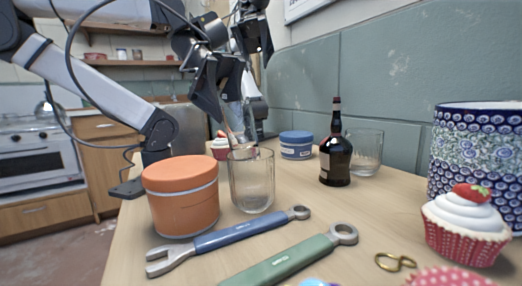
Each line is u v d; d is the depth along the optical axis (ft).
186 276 0.728
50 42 1.117
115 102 1.316
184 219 0.889
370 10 1.609
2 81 5.697
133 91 7.020
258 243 0.867
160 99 7.328
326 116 2.180
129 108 1.352
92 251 4.661
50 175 5.067
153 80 6.691
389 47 1.525
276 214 0.995
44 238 5.209
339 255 0.783
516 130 0.739
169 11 1.218
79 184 5.481
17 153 4.749
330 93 2.085
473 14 1.136
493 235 0.669
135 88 7.029
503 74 1.073
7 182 4.772
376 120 1.696
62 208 5.170
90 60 5.806
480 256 0.695
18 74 5.799
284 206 1.129
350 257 0.771
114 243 0.911
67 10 1.149
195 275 0.730
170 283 0.705
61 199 5.128
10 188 4.842
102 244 4.858
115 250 0.870
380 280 0.677
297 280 0.690
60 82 1.178
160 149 1.460
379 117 1.670
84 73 1.220
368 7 1.619
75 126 4.980
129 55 6.788
